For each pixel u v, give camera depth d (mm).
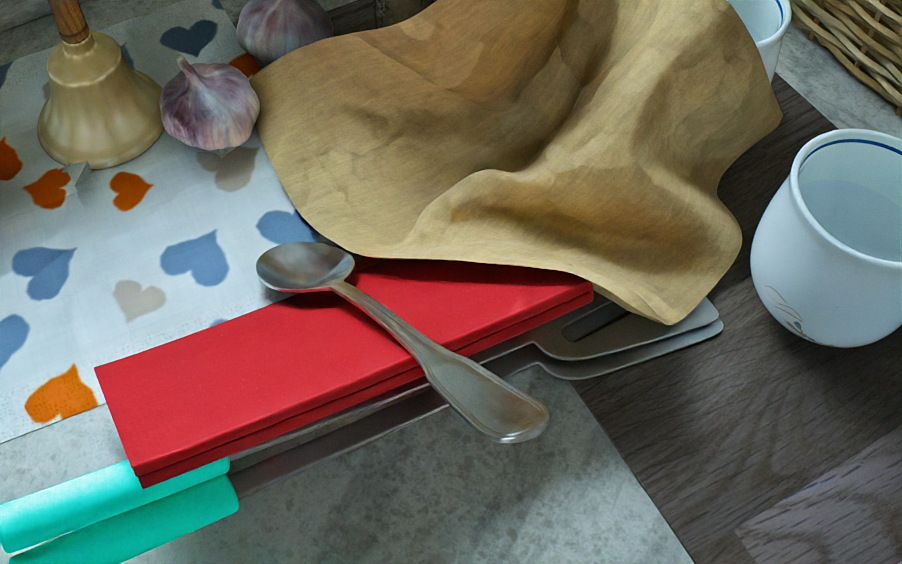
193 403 363
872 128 474
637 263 432
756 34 467
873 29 469
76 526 338
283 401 345
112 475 346
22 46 627
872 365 383
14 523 331
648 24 431
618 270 426
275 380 364
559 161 426
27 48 625
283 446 409
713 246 420
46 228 514
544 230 450
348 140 512
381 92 506
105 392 393
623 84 417
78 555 342
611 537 358
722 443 373
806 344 396
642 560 349
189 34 609
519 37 453
